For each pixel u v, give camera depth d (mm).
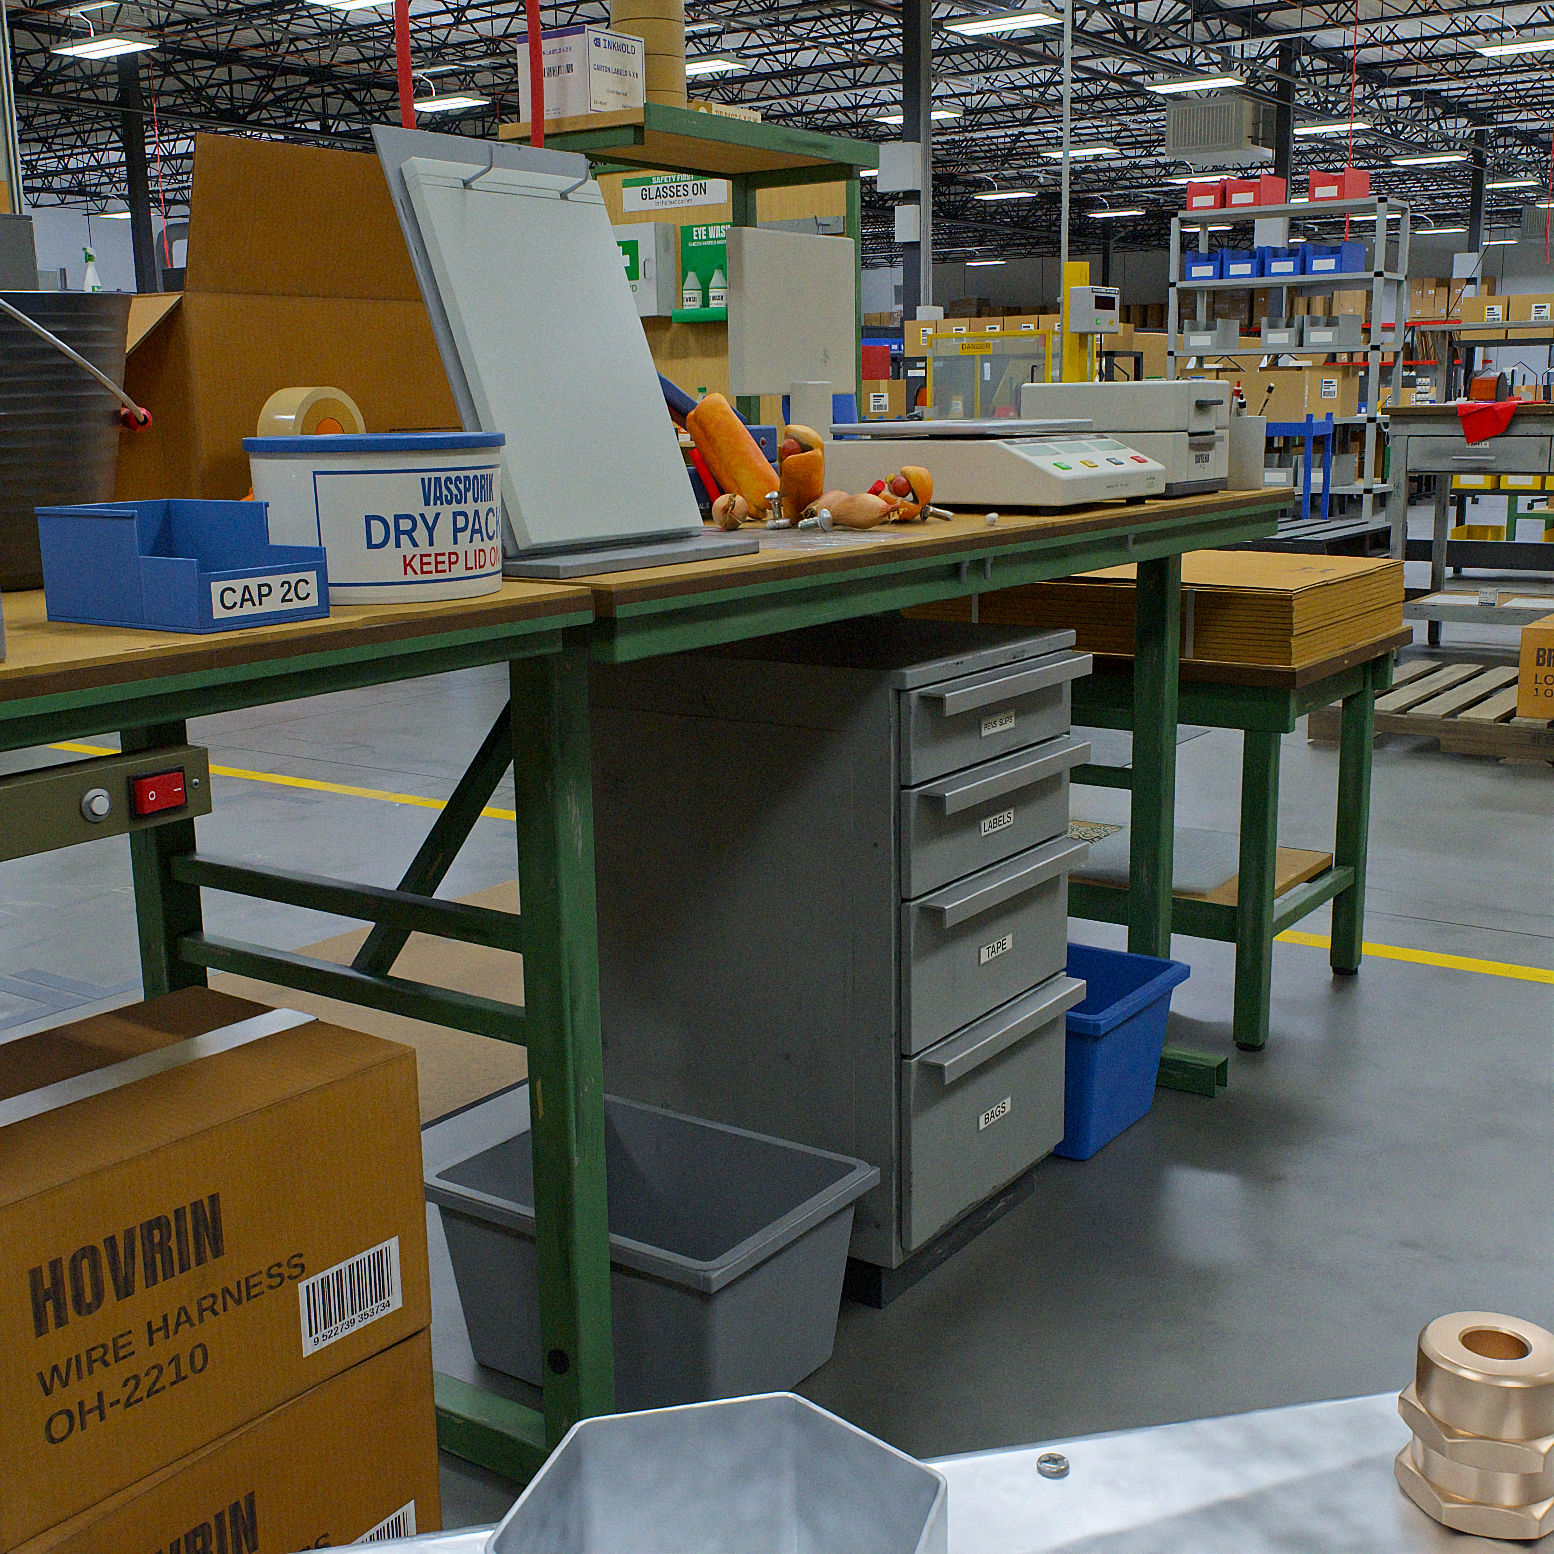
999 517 2090
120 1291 1321
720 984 2139
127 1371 1333
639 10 2582
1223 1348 2006
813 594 1662
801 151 2711
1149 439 2372
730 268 2683
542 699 1572
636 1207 2143
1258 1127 2604
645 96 2584
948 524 1992
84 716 1060
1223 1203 2363
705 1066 2175
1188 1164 2483
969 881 2074
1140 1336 2034
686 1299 1771
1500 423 6560
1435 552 7352
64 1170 1290
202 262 1785
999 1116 2202
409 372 2027
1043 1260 2216
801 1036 2084
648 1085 2233
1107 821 4469
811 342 2827
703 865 2121
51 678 1023
